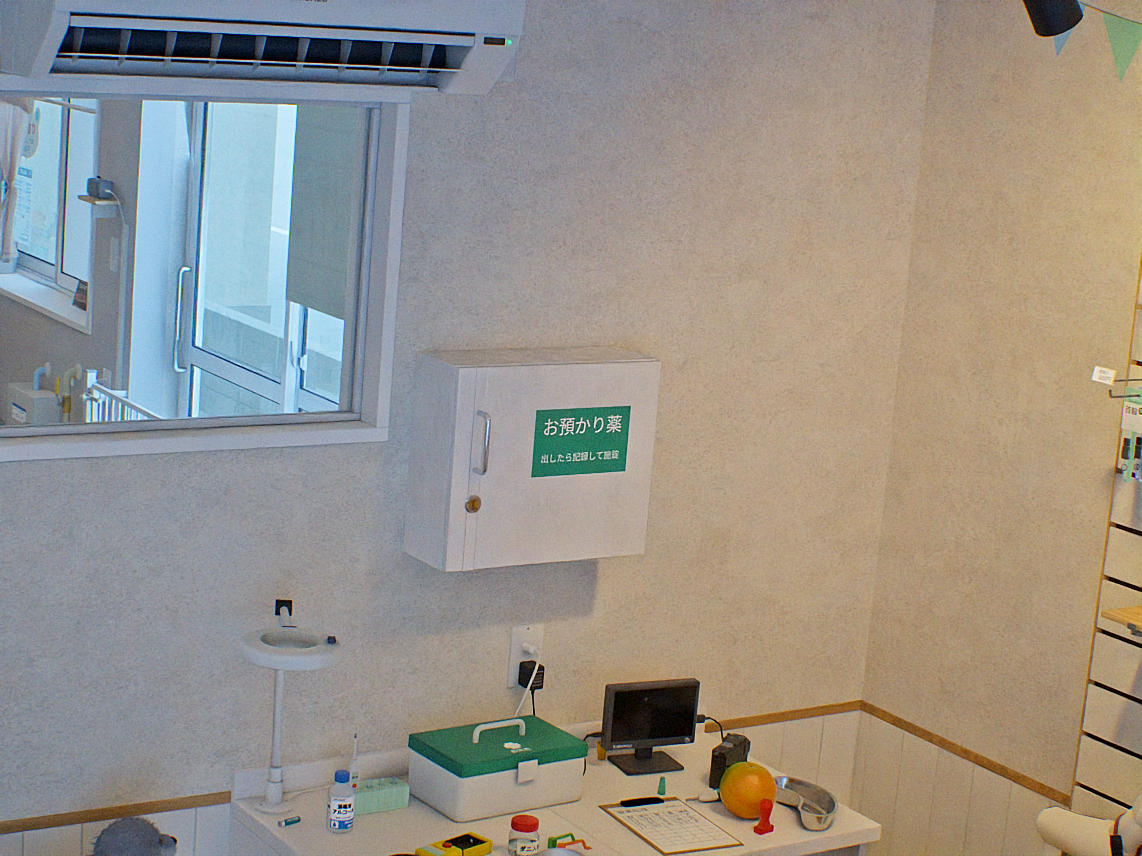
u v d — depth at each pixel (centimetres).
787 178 428.8
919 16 439.0
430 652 405.6
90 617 367.0
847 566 457.9
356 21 346.0
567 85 397.2
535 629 416.8
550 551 397.1
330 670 394.7
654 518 427.7
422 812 389.2
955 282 439.5
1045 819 398.2
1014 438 427.7
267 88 364.0
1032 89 419.7
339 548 390.7
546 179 398.8
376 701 401.3
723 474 434.9
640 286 414.9
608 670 429.1
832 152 433.7
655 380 402.3
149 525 369.6
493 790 387.9
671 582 433.2
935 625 448.2
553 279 403.9
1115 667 405.0
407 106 379.0
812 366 441.8
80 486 361.3
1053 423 418.9
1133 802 402.3
